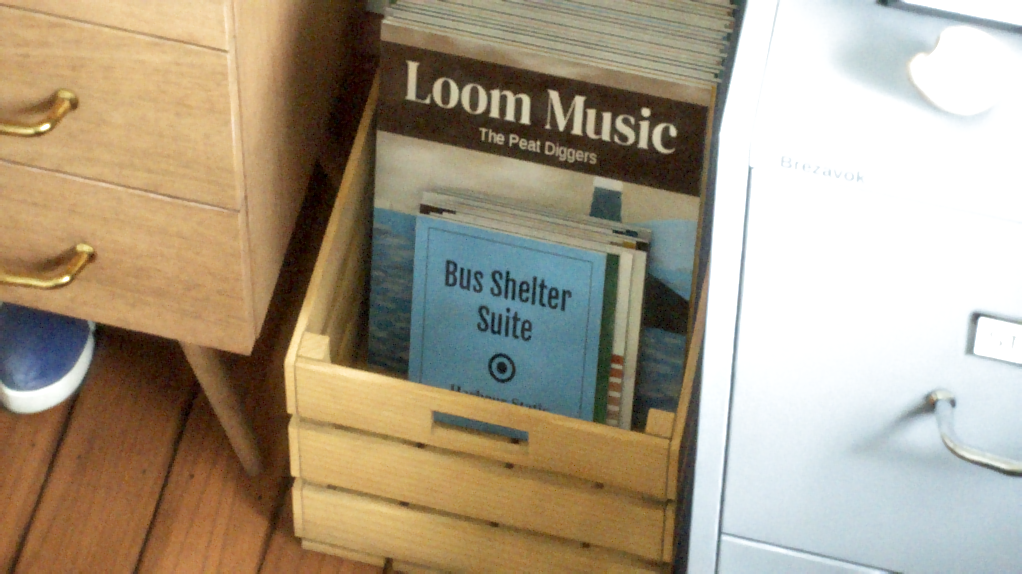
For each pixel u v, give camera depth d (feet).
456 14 8.507
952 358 6.617
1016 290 6.436
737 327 6.738
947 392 6.680
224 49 7.480
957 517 6.945
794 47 6.527
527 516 8.283
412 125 8.610
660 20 8.501
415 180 8.690
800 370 6.763
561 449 8.066
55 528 8.687
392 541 8.505
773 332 6.707
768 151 6.359
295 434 8.308
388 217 8.768
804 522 7.091
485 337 8.727
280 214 8.312
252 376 9.054
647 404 8.845
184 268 8.042
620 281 8.562
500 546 8.397
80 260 8.058
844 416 6.823
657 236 8.582
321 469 8.378
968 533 6.971
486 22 8.489
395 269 8.843
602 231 8.568
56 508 8.732
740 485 7.064
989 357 6.576
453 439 8.155
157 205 7.909
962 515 6.937
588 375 8.701
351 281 8.759
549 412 8.789
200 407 8.977
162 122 7.702
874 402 6.769
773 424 6.900
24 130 7.649
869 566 7.153
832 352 6.700
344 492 8.728
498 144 8.571
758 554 7.208
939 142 6.353
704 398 6.903
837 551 7.128
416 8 8.522
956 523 6.959
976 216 6.333
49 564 8.606
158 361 9.084
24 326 8.955
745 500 7.094
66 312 8.283
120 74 7.628
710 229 8.723
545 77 8.439
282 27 8.013
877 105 6.420
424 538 8.459
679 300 8.660
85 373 9.081
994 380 6.628
